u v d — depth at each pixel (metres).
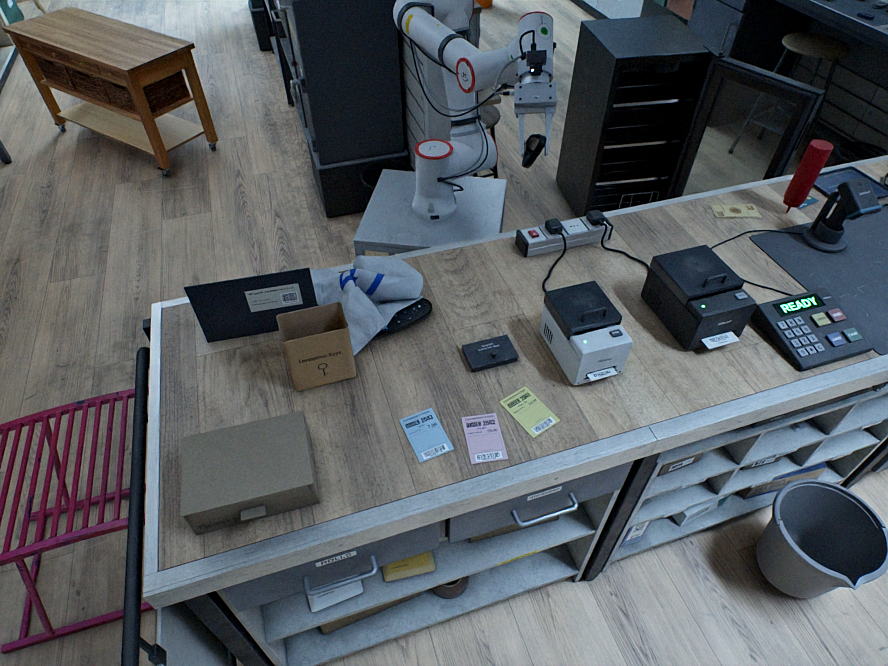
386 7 2.374
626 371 1.229
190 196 3.114
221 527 0.982
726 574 1.746
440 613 1.585
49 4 5.187
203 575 0.932
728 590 1.714
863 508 1.594
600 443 1.106
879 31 2.488
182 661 1.090
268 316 1.268
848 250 1.510
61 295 2.575
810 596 1.631
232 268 2.708
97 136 3.555
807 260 1.481
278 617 1.329
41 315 2.489
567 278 1.433
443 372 1.224
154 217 2.981
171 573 0.934
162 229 2.912
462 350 1.261
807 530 1.752
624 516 1.430
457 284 1.416
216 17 4.982
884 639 1.625
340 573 1.120
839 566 1.665
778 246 1.520
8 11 4.289
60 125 3.536
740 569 1.757
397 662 1.579
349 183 2.872
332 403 1.168
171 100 3.099
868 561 1.552
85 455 2.017
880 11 2.649
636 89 2.850
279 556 0.956
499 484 1.046
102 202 3.071
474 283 1.419
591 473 1.122
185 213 3.007
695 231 1.568
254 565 0.950
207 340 1.273
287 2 2.434
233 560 0.949
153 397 1.176
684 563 1.769
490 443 1.102
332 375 1.187
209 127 3.307
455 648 1.603
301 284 1.228
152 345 1.273
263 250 2.800
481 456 1.082
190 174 3.264
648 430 1.127
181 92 3.131
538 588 1.715
